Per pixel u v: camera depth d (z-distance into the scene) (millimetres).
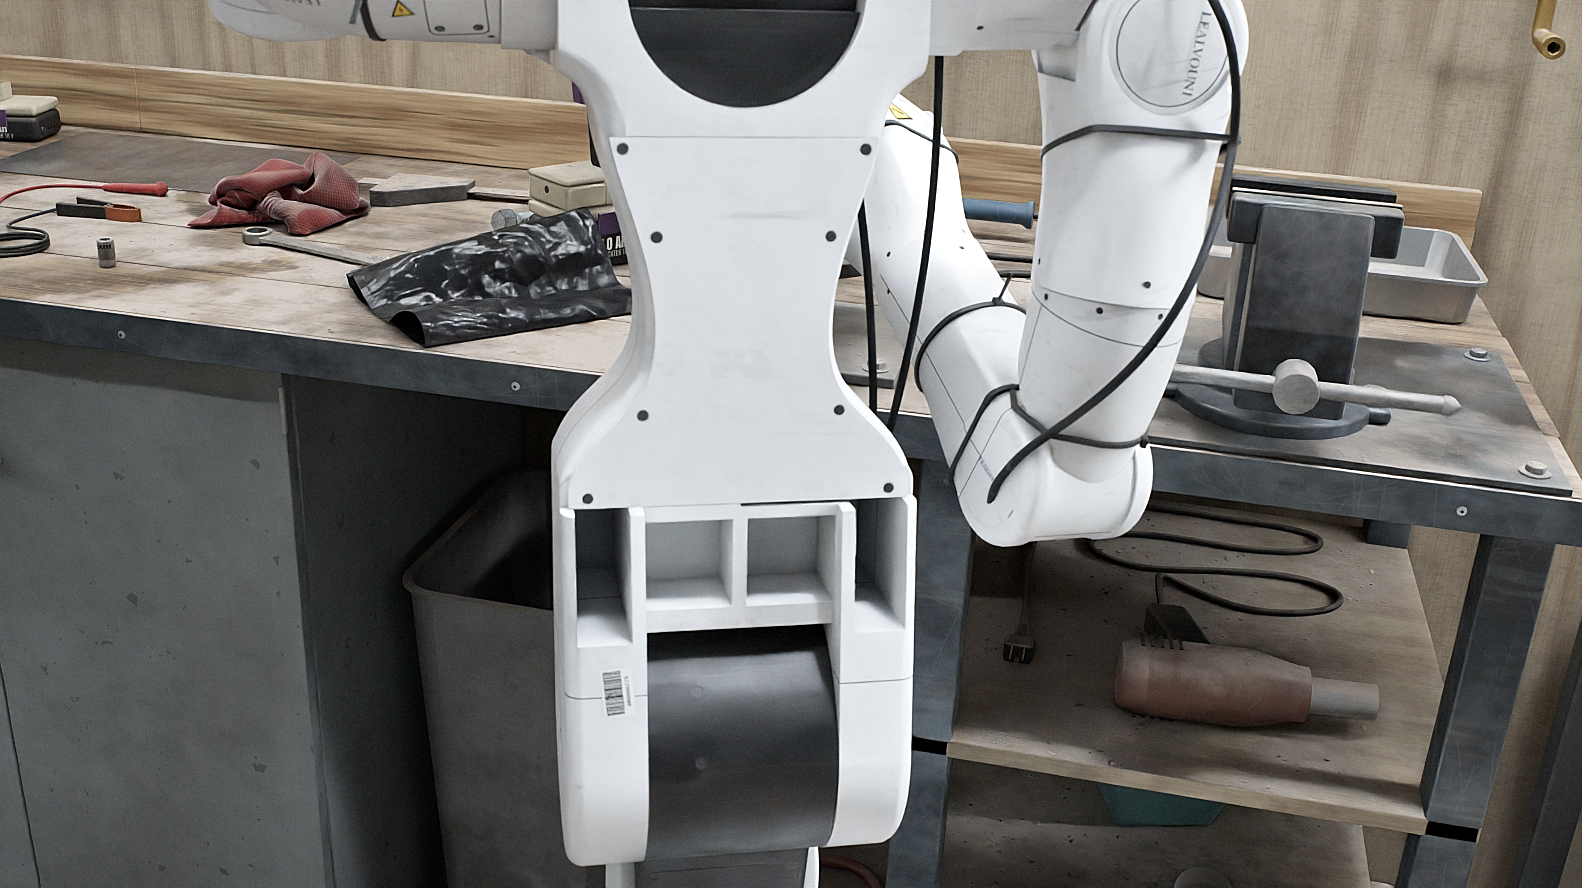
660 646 910
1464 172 1825
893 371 1396
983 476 960
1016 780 2027
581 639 874
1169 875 1860
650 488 867
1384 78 1808
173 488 1643
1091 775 1472
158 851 1845
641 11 805
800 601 906
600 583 956
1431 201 1819
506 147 2064
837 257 851
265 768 1757
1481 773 1379
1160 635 1639
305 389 1607
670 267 836
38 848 1893
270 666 1700
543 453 2253
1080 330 884
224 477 1622
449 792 1915
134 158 2040
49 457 1667
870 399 1005
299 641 1678
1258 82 1843
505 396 1417
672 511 873
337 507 1708
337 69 2109
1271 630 1718
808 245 846
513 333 1475
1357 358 1499
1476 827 1400
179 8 2130
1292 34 1814
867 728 905
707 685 899
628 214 829
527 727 1843
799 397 869
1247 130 1865
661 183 823
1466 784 1387
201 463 1623
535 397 1411
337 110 2100
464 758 1886
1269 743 1512
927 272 1044
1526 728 2058
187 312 1491
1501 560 1305
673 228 830
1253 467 1279
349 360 1442
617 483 863
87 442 1648
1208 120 865
